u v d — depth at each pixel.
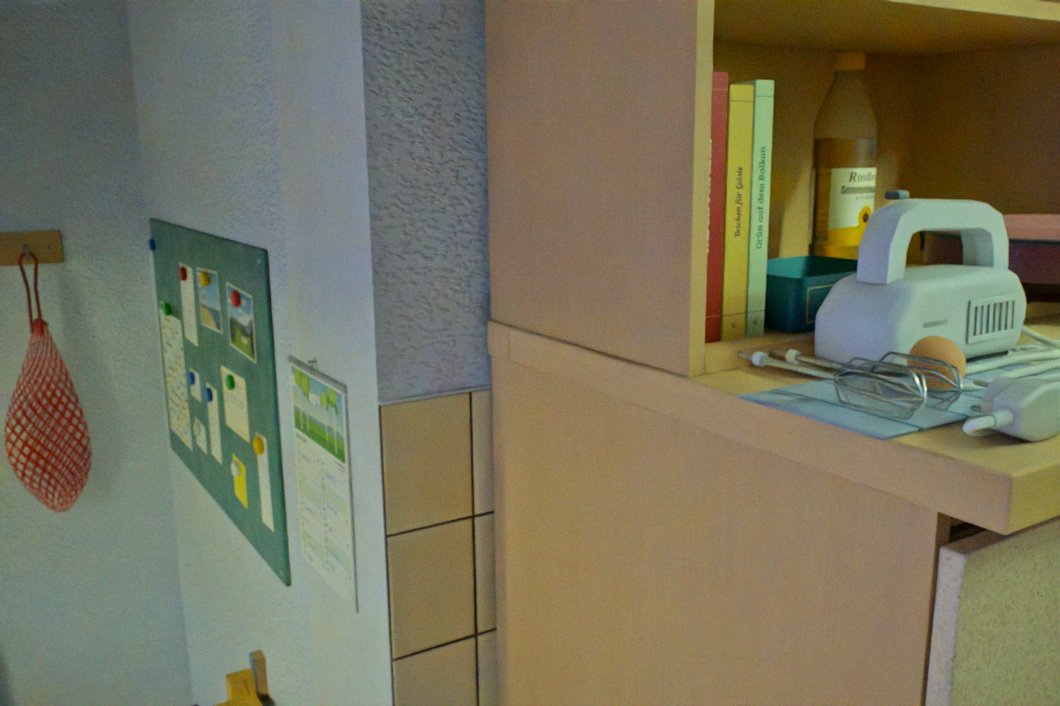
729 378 0.821
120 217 2.097
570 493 1.011
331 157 1.102
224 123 1.477
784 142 1.295
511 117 1.020
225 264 1.540
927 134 1.408
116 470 2.188
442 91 1.046
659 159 0.822
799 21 1.013
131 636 2.273
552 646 1.083
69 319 2.079
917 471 0.630
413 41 1.018
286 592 1.500
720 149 0.844
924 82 1.402
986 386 0.670
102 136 2.049
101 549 2.201
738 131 0.851
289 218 1.260
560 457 1.019
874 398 0.716
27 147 1.979
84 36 1.997
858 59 1.166
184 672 2.358
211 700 2.167
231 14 1.376
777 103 1.276
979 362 0.858
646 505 0.899
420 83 1.030
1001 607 0.650
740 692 0.816
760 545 0.773
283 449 1.416
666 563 0.883
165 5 1.723
